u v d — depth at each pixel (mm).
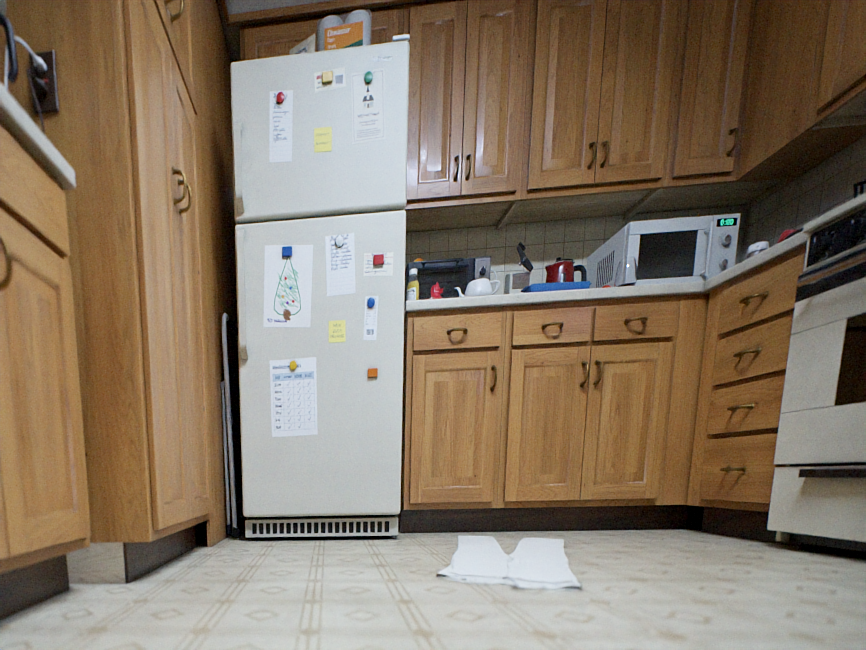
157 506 1383
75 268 1282
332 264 1992
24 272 1013
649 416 2125
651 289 2040
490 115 2275
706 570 1369
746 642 810
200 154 1932
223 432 2321
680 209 2511
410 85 2291
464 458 2230
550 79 2231
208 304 2056
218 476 2235
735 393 1868
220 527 2274
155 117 1375
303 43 2098
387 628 934
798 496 1589
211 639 898
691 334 2071
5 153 945
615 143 2240
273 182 1970
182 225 1625
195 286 1787
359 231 1962
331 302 2015
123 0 1198
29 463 1023
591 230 2574
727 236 2119
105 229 1259
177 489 1572
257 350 2076
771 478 1718
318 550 1922
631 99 2205
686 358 2086
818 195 2123
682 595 1113
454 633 895
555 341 2114
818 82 1849
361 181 1934
